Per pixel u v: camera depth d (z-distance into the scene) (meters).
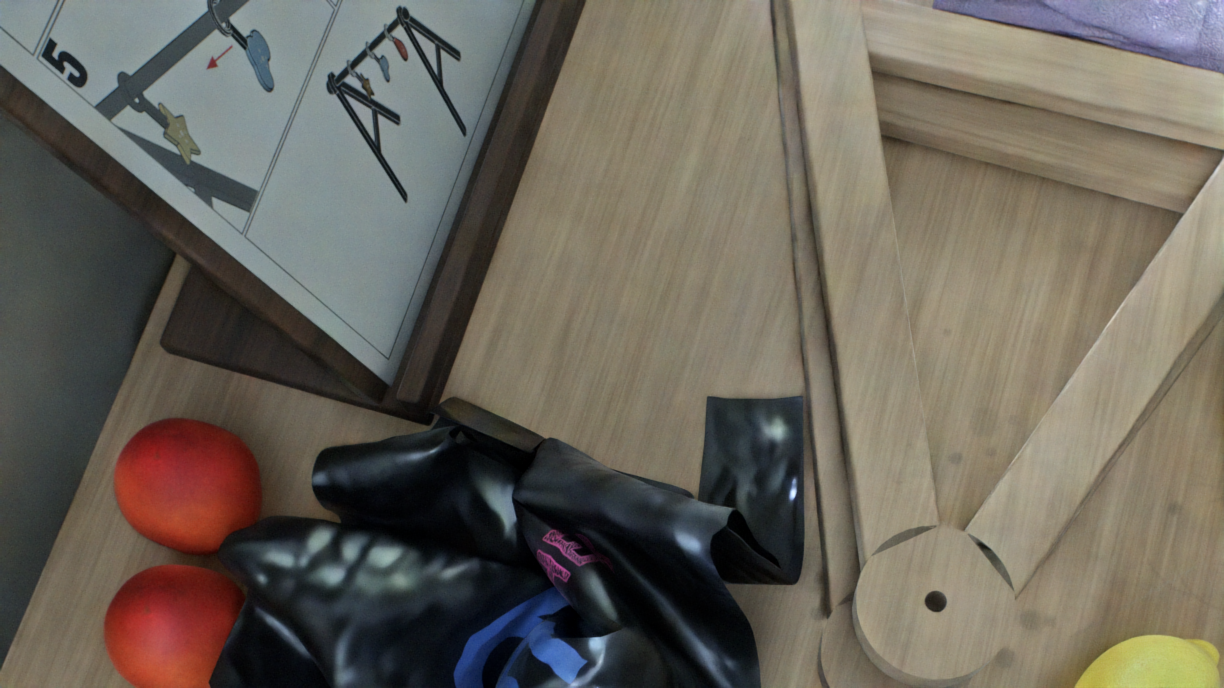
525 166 0.558
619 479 0.454
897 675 0.486
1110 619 0.518
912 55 0.534
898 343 0.504
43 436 0.529
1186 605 0.519
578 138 0.563
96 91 0.386
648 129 0.564
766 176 0.559
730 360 0.541
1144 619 0.518
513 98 0.537
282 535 0.463
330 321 0.490
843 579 0.502
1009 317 0.545
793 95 0.547
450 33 0.520
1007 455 0.532
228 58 0.426
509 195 0.548
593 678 0.431
